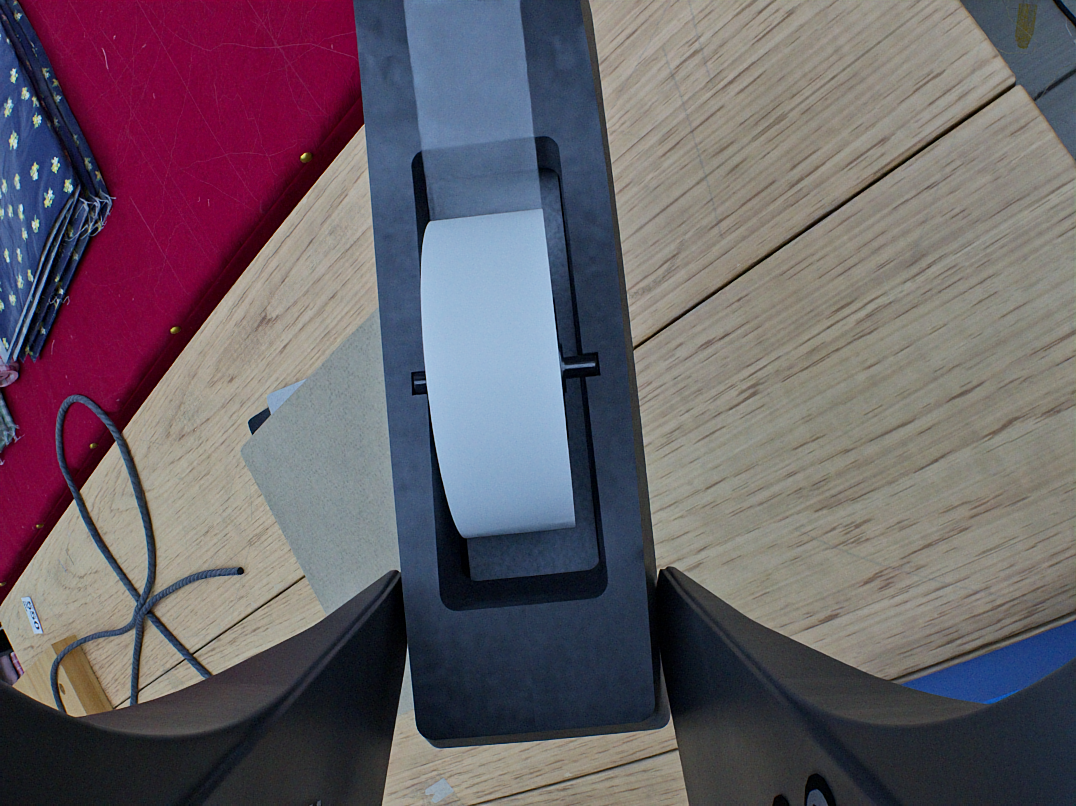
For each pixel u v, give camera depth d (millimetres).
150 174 416
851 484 255
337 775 97
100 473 524
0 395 577
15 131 441
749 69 243
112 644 577
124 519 519
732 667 96
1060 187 203
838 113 231
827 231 242
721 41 245
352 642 104
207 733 62
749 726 89
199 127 386
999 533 232
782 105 240
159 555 503
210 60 371
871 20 220
